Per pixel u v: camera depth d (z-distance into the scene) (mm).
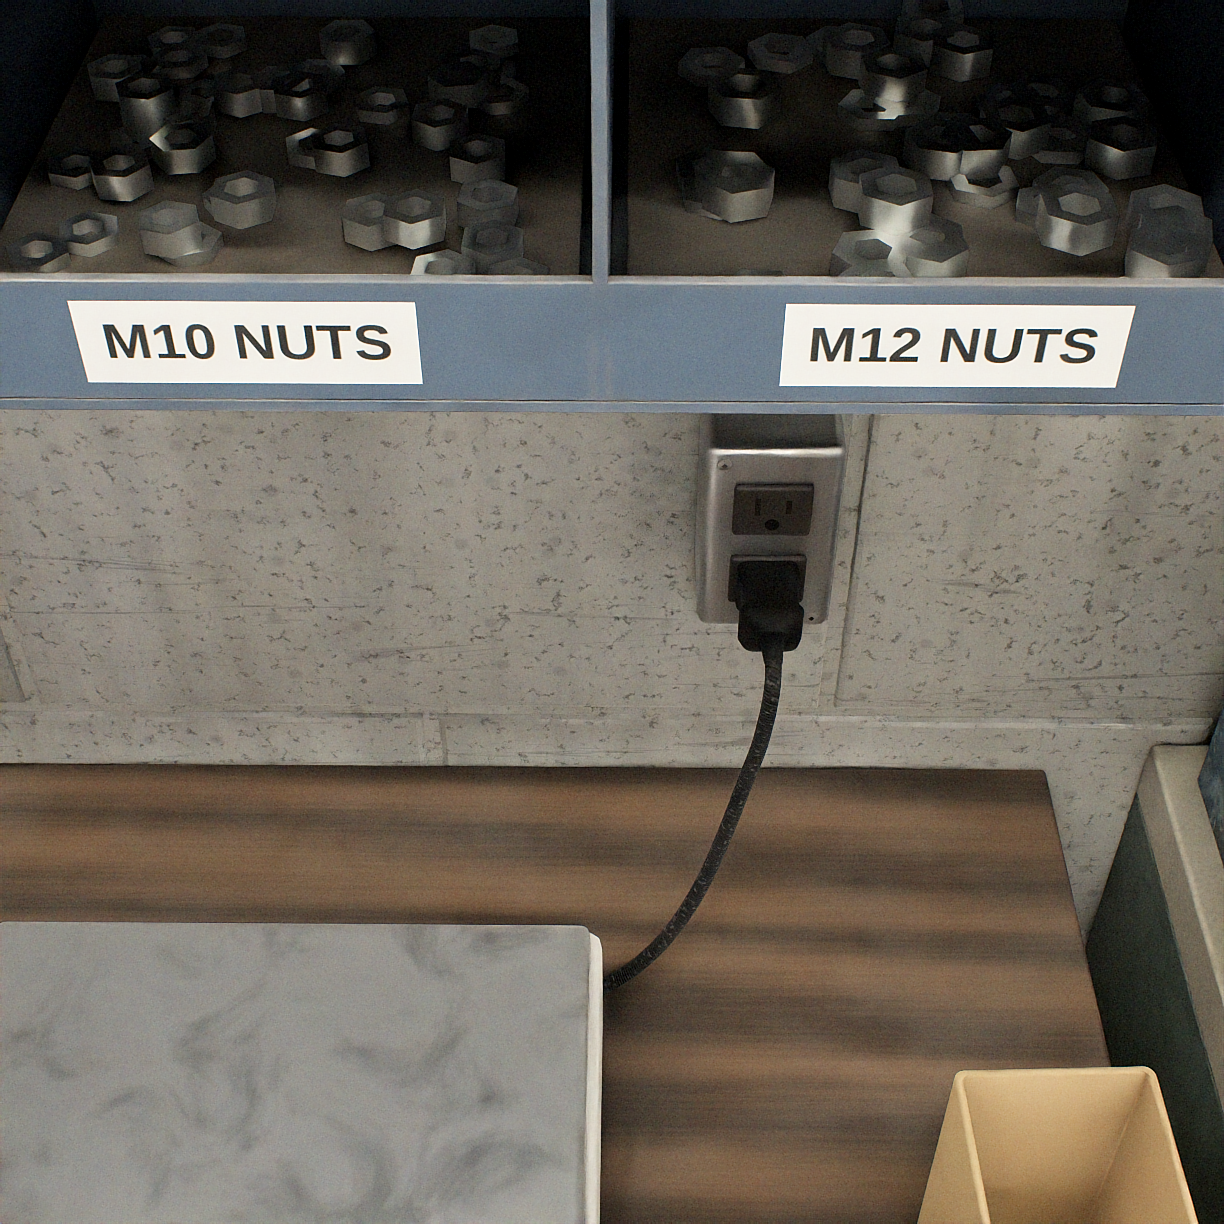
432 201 488
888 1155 750
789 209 523
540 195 529
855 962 822
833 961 822
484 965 713
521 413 754
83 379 467
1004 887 853
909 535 802
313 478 781
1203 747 892
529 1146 655
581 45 600
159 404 473
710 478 712
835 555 813
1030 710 890
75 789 898
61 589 830
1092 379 464
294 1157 652
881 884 854
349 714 895
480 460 773
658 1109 766
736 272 499
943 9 600
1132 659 858
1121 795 929
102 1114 665
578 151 548
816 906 845
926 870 861
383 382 467
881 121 555
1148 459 769
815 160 544
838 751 907
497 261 485
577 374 465
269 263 502
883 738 899
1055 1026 796
